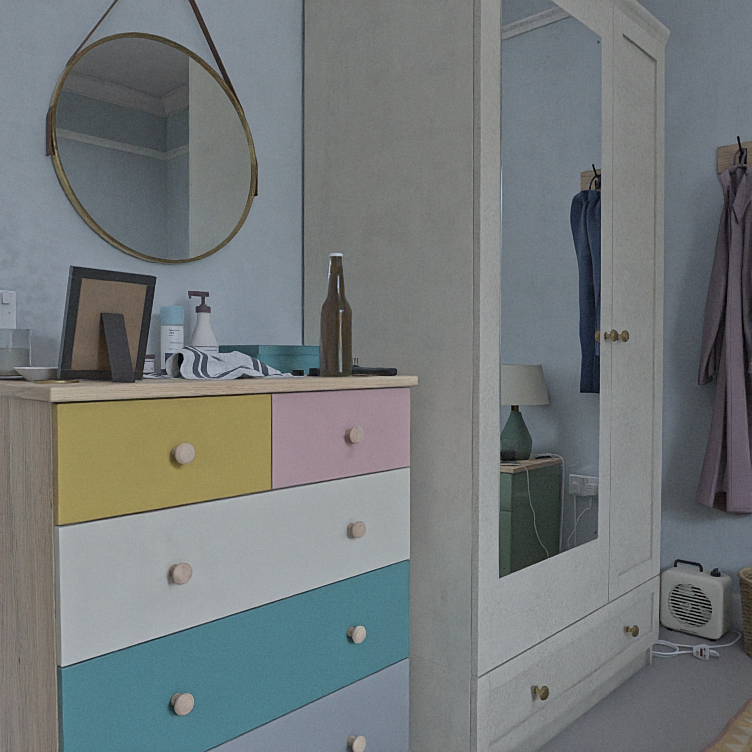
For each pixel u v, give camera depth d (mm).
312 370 1478
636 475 2117
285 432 1299
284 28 1833
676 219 2684
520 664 1643
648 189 2145
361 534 1404
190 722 1161
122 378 1109
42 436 1029
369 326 1717
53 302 1417
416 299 1614
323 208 1821
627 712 1958
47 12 1393
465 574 1533
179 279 1625
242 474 1230
